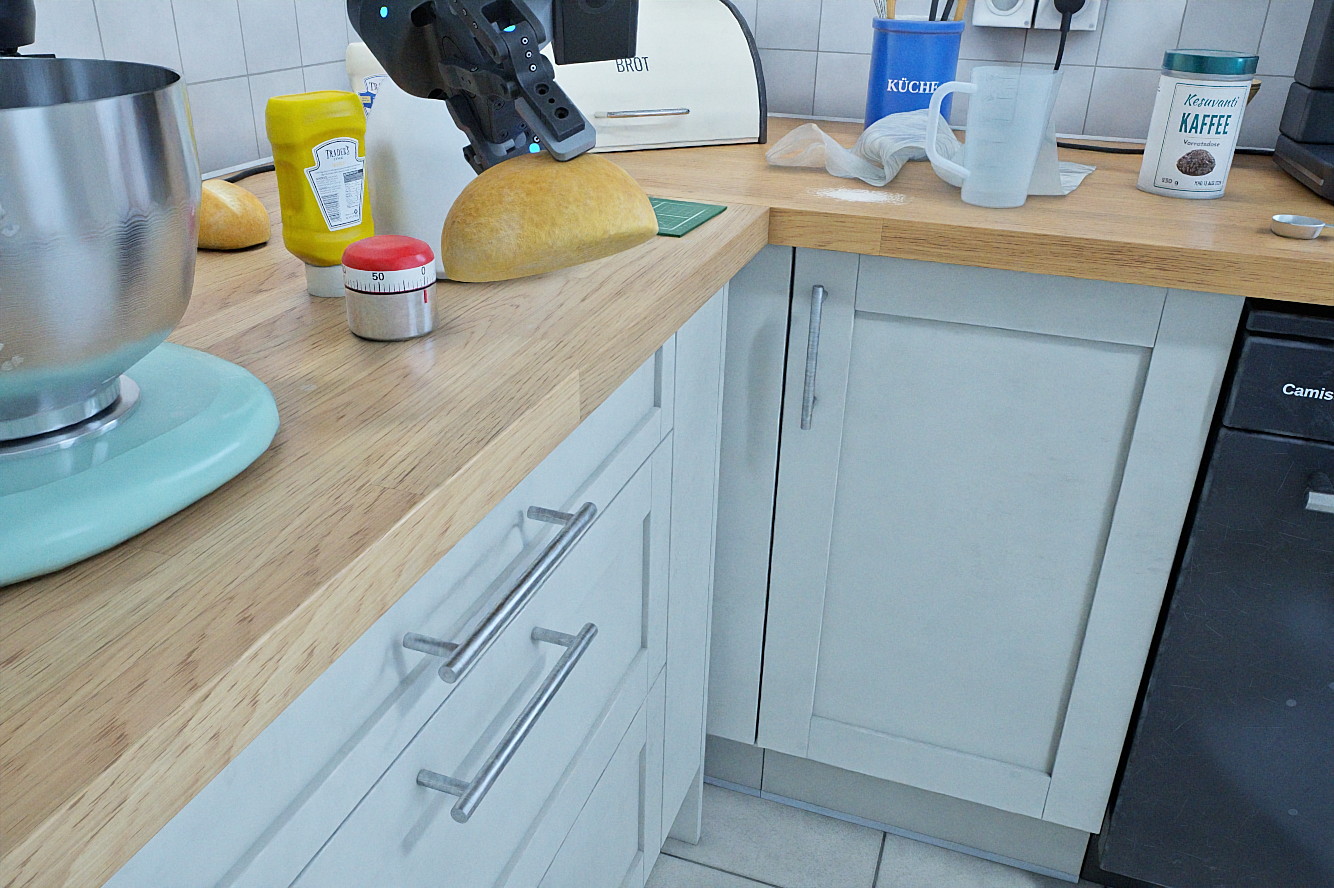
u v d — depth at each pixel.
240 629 0.419
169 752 0.373
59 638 0.411
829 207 1.106
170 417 0.513
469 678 0.691
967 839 1.479
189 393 0.540
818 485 1.262
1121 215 1.100
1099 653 1.224
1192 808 1.251
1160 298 1.047
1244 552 1.108
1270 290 0.975
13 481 0.451
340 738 0.568
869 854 1.482
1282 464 1.059
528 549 0.758
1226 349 1.045
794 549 1.309
